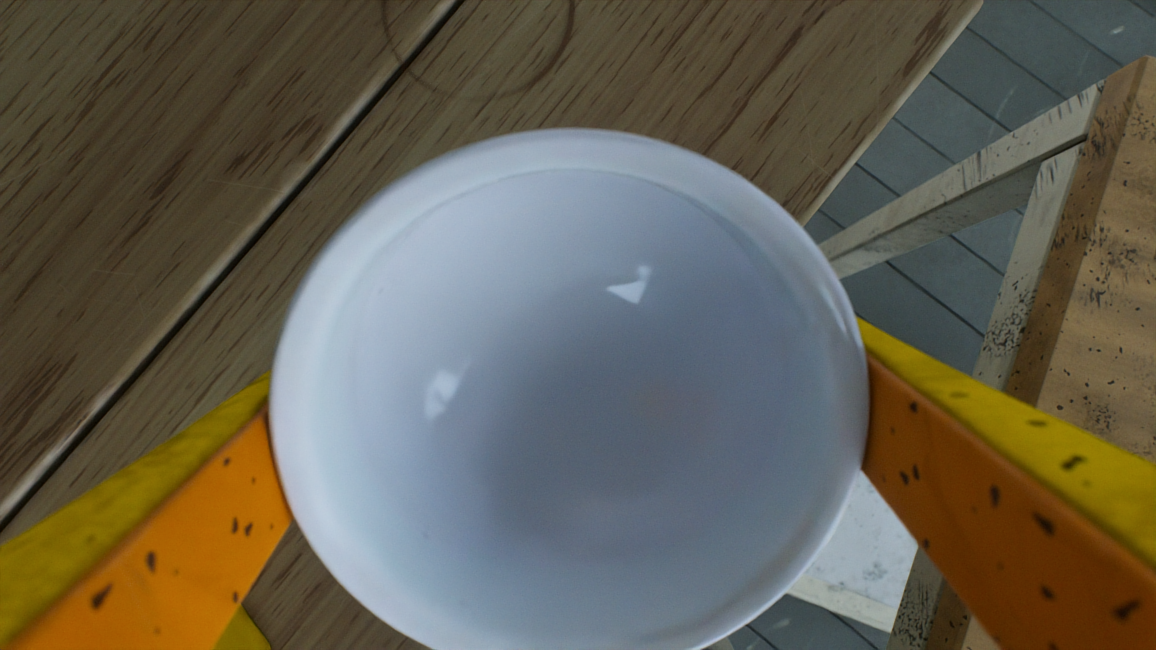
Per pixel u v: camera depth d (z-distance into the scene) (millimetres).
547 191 86
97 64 185
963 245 942
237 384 177
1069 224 216
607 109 182
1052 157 241
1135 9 963
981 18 966
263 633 172
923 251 938
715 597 81
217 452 62
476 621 82
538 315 102
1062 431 52
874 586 659
